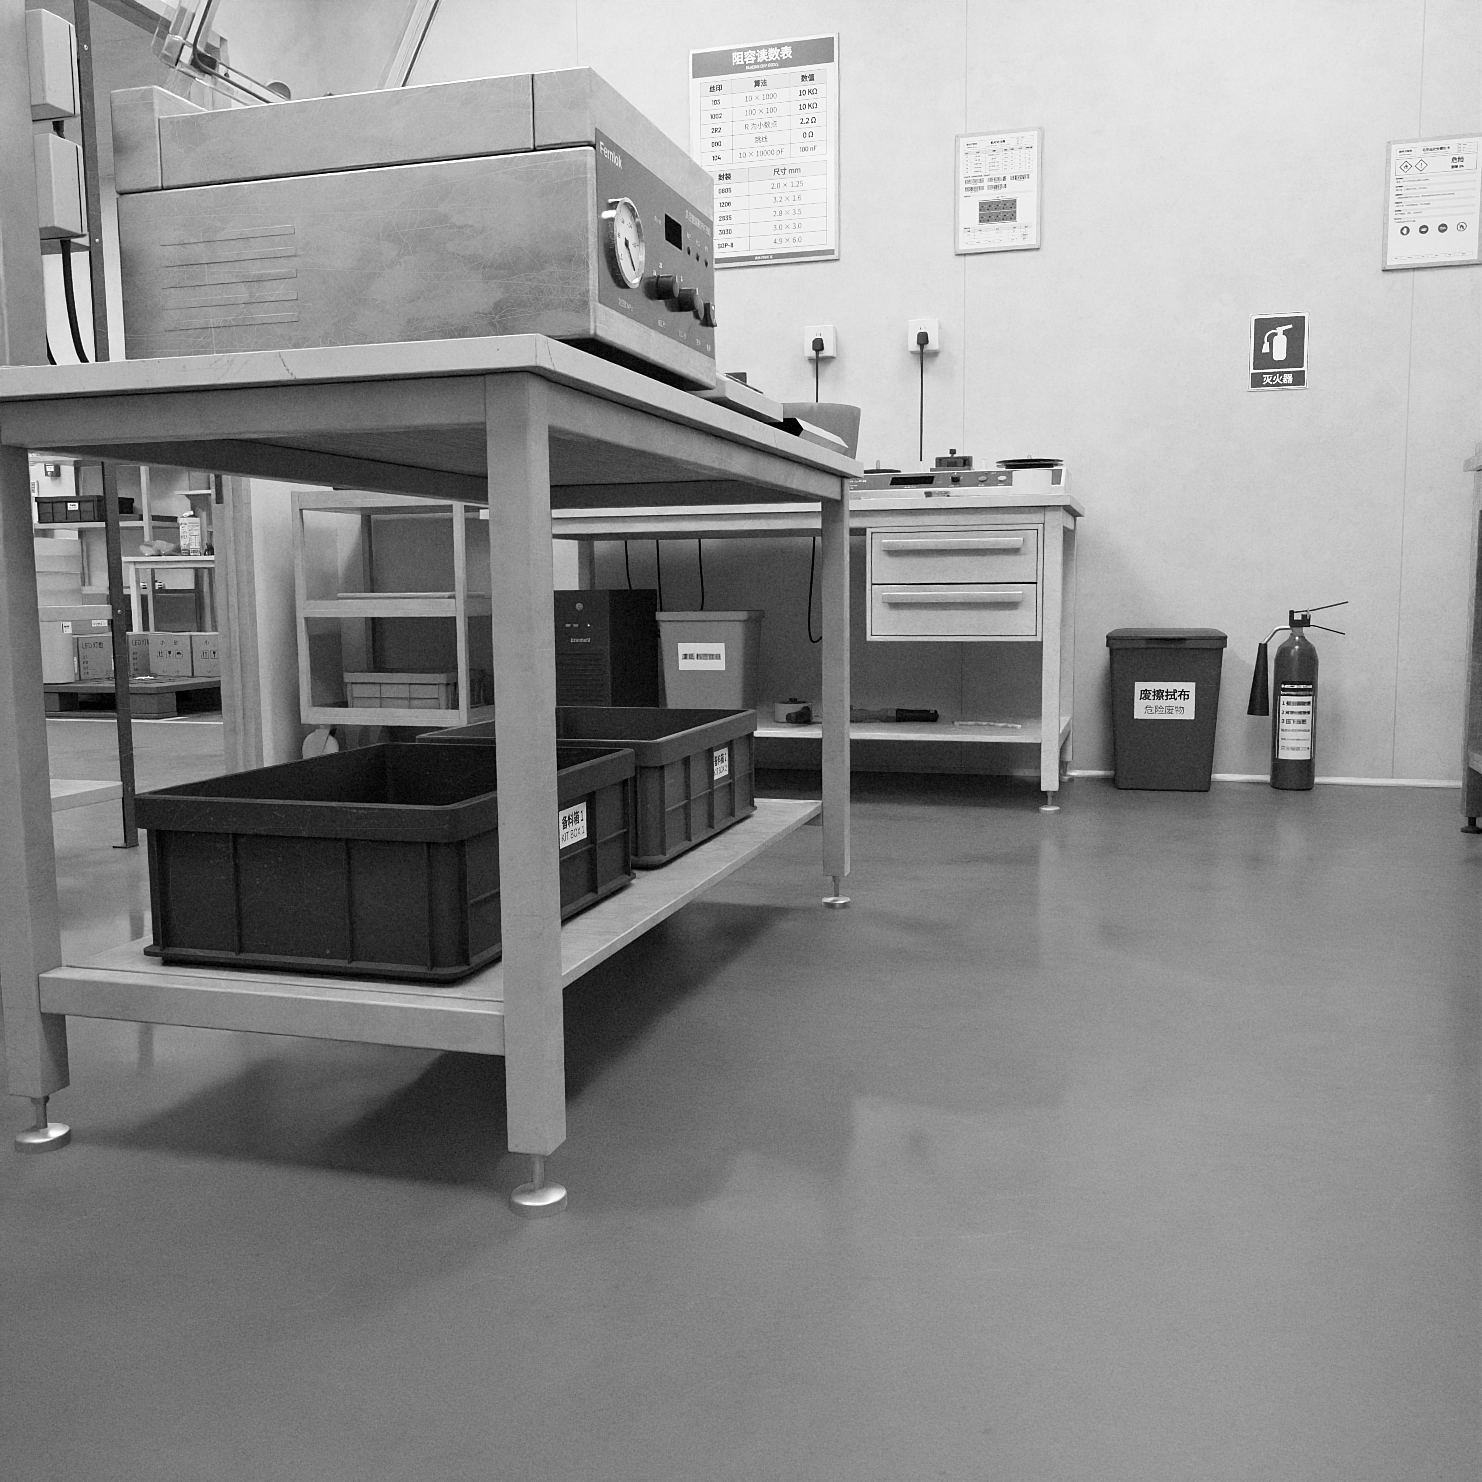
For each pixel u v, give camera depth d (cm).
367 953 132.3
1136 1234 118.4
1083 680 394.4
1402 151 356.9
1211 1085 153.2
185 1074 159.9
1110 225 379.1
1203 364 376.4
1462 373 359.3
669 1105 148.9
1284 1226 119.6
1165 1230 119.1
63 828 326.9
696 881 175.7
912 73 389.2
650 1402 94.8
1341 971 197.2
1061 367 386.7
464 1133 141.8
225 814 134.0
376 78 434.2
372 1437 91.2
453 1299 108.7
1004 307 389.2
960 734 343.1
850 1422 92.3
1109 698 392.9
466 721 402.7
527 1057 121.5
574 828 156.4
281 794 159.5
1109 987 190.6
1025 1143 137.9
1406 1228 119.1
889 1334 103.1
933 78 387.8
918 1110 146.8
